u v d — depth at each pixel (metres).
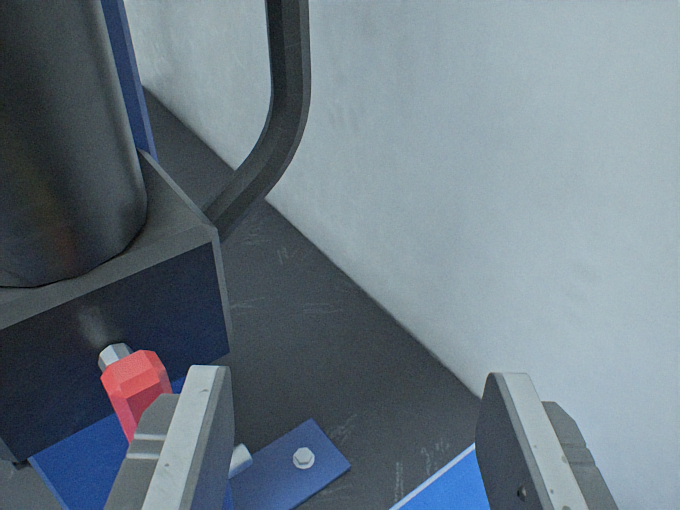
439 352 0.582
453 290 0.522
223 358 0.573
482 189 0.440
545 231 0.405
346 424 0.521
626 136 0.327
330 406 0.535
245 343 0.588
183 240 0.161
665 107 0.302
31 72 0.113
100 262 0.149
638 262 0.354
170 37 0.836
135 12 0.916
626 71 0.312
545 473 0.085
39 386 0.155
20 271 0.138
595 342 0.408
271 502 0.459
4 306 0.139
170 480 0.081
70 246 0.139
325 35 0.525
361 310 0.628
